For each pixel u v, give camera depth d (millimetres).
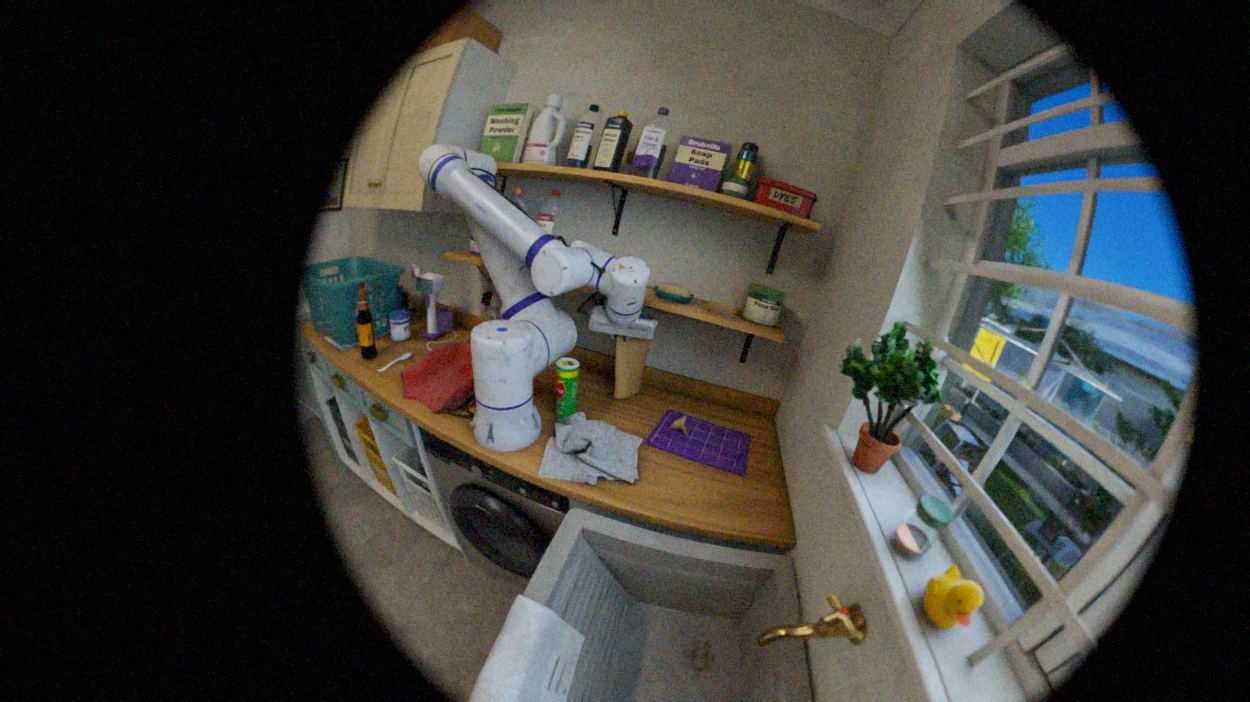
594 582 519
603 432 705
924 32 472
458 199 478
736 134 874
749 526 665
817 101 827
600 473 646
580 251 604
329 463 678
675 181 818
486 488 678
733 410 1173
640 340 1011
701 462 835
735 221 982
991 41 284
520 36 633
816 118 851
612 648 478
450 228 918
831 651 357
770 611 519
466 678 432
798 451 848
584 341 1118
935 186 470
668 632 591
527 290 700
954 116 414
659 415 993
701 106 833
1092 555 126
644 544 554
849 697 263
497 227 511
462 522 704
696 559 565
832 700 286
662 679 465
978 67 361
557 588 410
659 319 1095
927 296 547
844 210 967
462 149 511
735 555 596
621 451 754
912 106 548
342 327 513
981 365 342
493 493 683
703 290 1062
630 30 694
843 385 681
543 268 527
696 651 559
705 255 1021
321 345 469
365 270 726
